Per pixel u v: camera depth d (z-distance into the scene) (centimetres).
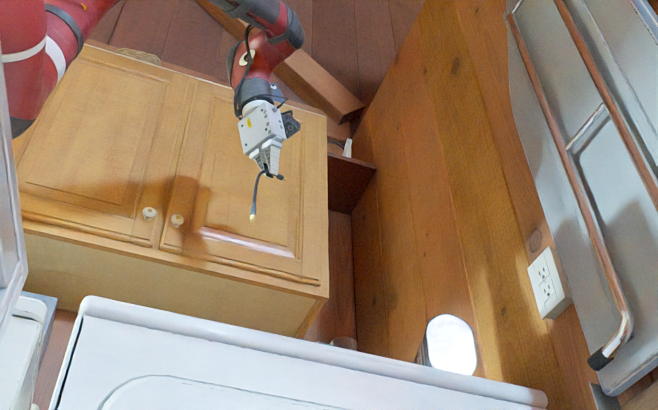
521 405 103.8
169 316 91.0
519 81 141.4
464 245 158.5
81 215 163.0
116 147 182.4
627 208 100.6
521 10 148.7
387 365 98.7
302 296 175.8
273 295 179.5
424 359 110.3
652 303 91.2
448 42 200.1
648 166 95.8
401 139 217.1
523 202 139.1
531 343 124.3
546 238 128.3
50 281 175.1
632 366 91.8
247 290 178.0
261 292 178.6
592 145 112.5
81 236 161.3
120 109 193.0
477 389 102.1
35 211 159.0
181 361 88.0
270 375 91.4
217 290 178.0
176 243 167.7
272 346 94.0
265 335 94.5
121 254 163.9
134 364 85.4
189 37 285.7
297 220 190.1
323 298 176.4
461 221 163.1
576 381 110.3
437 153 187.1
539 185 124.4
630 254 97.6
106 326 87.5
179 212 174.8
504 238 142.5
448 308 158.1
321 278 179.9
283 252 179.5
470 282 151.4
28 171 166.7
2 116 58.3
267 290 178.0
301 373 93.4
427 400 98.0
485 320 141.4
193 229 173.9
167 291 178.2
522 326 128.3
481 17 182.4
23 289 177.4
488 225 150.3
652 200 92.2
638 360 91.0
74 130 181.1
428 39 216.9
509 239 140.5
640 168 96.0
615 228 102.0
